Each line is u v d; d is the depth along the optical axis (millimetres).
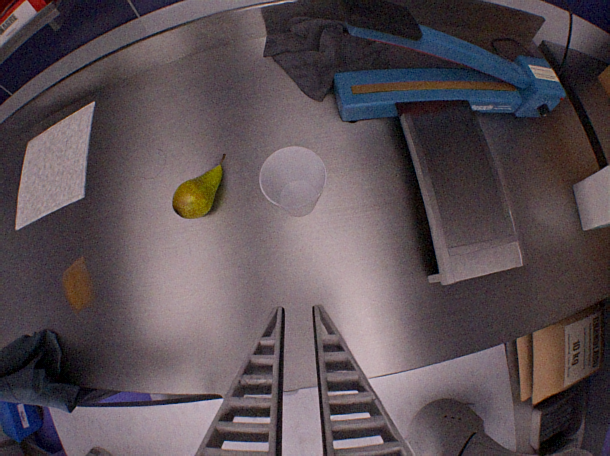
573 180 394
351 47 424
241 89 463
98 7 342
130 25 420
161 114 467
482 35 470
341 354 121
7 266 435
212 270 403
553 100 349
